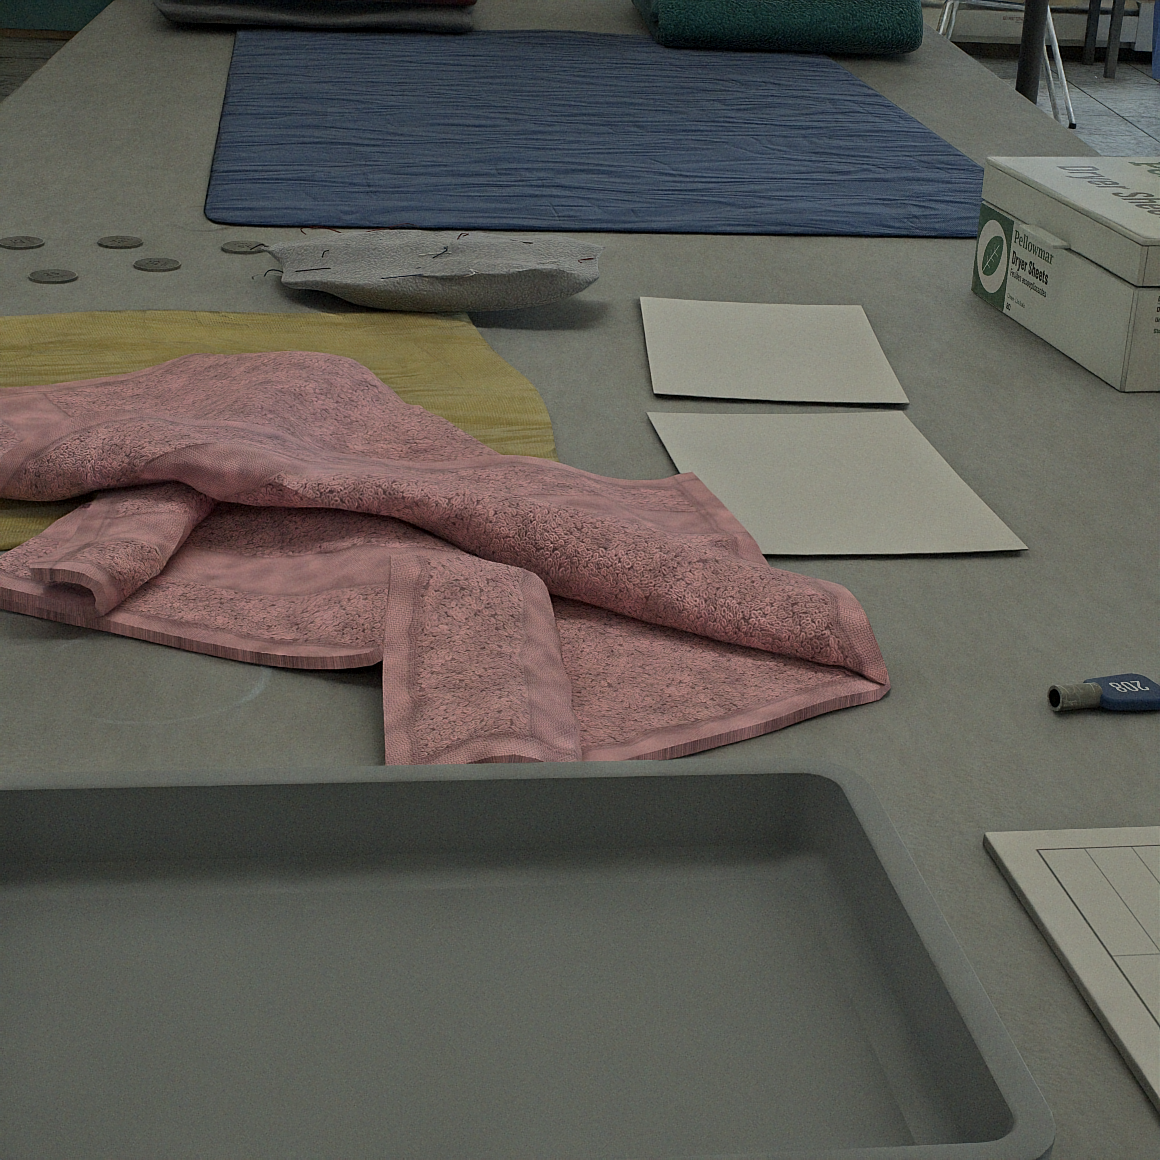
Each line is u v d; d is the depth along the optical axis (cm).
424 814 55.0
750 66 178.4
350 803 54.6
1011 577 77.3
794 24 183.5
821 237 124.7
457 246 105.3
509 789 55.1
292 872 54.7
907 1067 48.2
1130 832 59.2
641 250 119.9
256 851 54.6
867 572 77.1
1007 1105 43.2
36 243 114.7
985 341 105.8
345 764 61.8
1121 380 98.7
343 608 69.1
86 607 69.2
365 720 64.4
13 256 112.7
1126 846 58.5
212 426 78.4
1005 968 53.3
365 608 68.8
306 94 157.5
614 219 125.2
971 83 177.8
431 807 55.0
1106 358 99.9
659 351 100.9
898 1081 47.9
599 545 70.6
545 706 62.0
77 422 77.6
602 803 55.6
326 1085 47.0
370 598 69.2
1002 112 165.7
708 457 87.3
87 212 122.4
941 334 106.6
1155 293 97.2
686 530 78.1
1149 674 70.0
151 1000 49.7
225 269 112.1
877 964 51.4
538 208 126.7
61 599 69.7
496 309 104.2
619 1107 46.7
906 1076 48.0
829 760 63.3
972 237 126.4
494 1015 49.7
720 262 118.2
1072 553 79.7
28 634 69.0
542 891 55.0
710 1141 45.8
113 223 120.3
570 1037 49.1
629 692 66.0
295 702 65.3
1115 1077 49.3
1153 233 97.2
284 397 84.2
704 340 103.2
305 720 64.2
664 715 64.6
